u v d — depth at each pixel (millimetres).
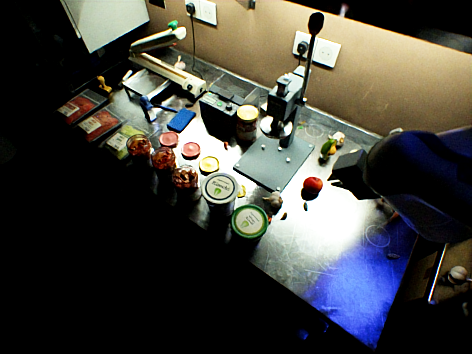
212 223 899
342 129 1114
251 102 1127
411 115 943
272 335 1456
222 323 1493
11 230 1833
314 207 927
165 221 1635
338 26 888
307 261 822
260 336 1454
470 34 524
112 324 1499
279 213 916
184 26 1310
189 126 1160
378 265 811
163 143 1091
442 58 778
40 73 1731
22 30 1432
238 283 1423
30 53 1839
